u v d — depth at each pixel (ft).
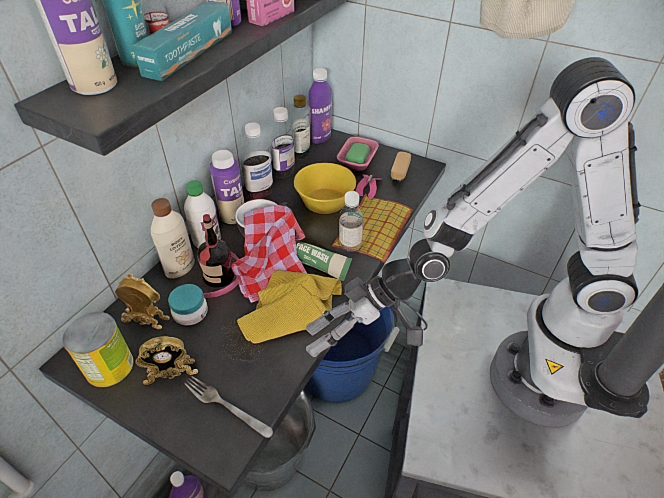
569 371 2.305
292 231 3.212
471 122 3.764
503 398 2.807
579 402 2.298
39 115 2.007
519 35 3.027
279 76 3.760
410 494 2.743
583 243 2.083
